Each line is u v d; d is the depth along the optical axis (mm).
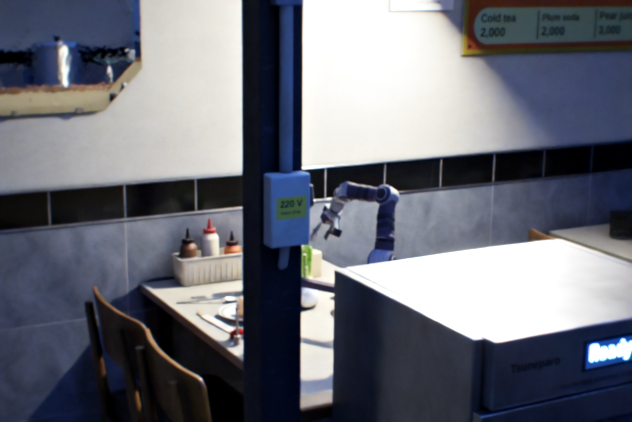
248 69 1533
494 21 4275
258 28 1492
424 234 4340
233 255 3817
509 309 1424
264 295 1578
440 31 4182
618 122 4708
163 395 3019
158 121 3723
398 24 4088
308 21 3910
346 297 1571
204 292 3707
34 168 3557
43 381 3718
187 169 3811
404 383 1457
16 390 3680
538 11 4365
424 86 4201
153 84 3687
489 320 1379
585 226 4723
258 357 1605
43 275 3639
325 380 2953
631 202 4834
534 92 4458
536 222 4600
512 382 1326
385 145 4174
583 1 4462
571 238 4516
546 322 1375
